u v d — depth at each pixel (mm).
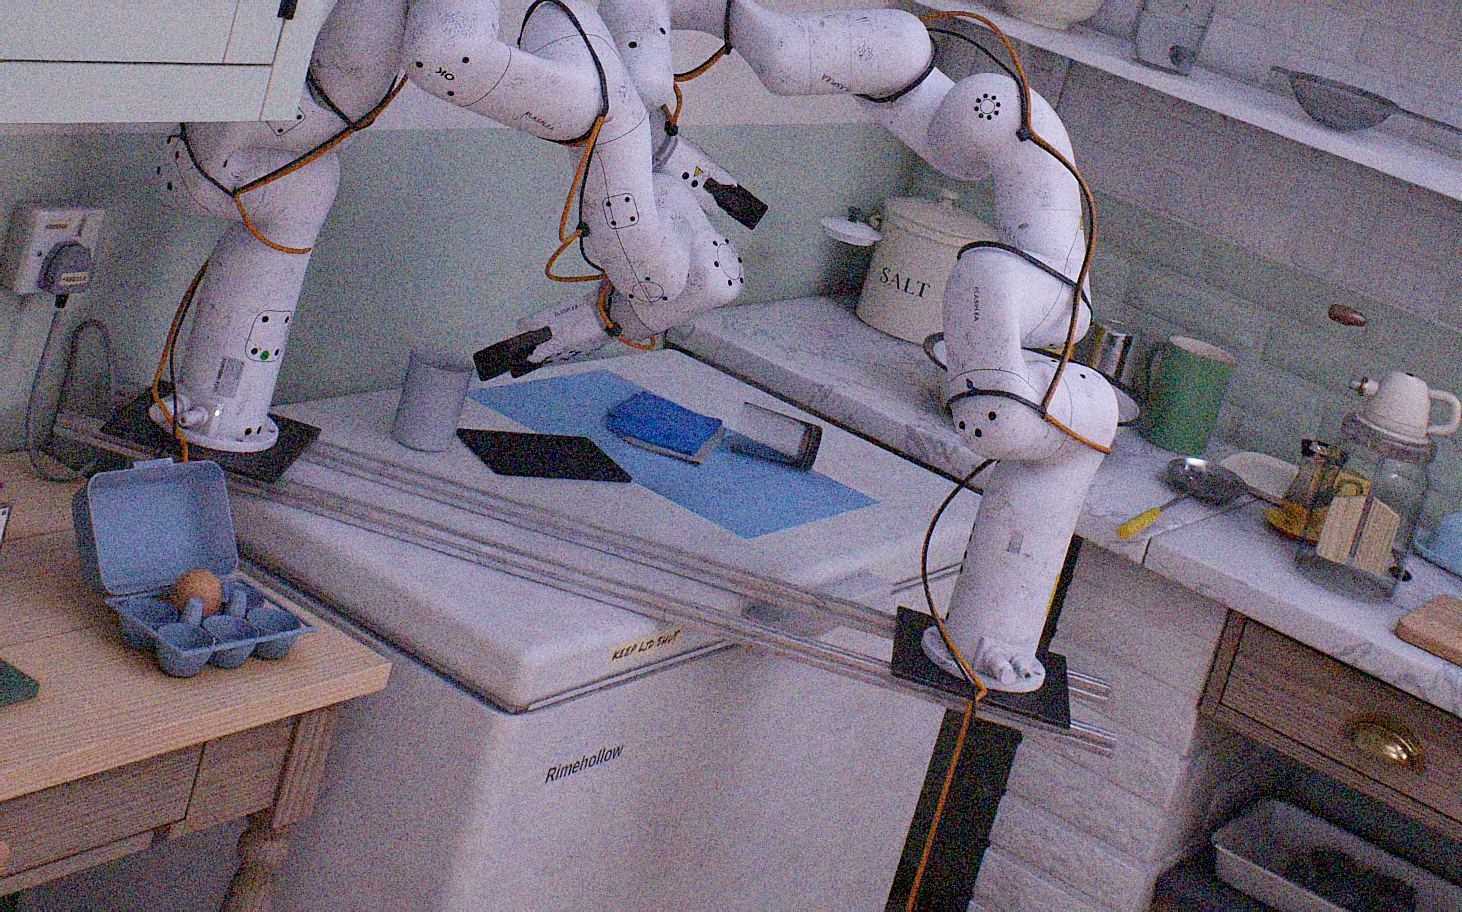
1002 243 2475
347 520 2509
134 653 2223
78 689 2131
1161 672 3214
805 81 2564
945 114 2553
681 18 2633
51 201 2531
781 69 2555
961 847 3931
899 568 2924
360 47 2400
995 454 2430
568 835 2499
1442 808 3011
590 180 2492
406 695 2409
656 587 2574
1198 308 3755
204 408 2531
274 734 2294
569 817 2490
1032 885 3298
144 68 2077
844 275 3951
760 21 2569
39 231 2488
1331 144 3405
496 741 2358
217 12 2126
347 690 2308
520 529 2625
